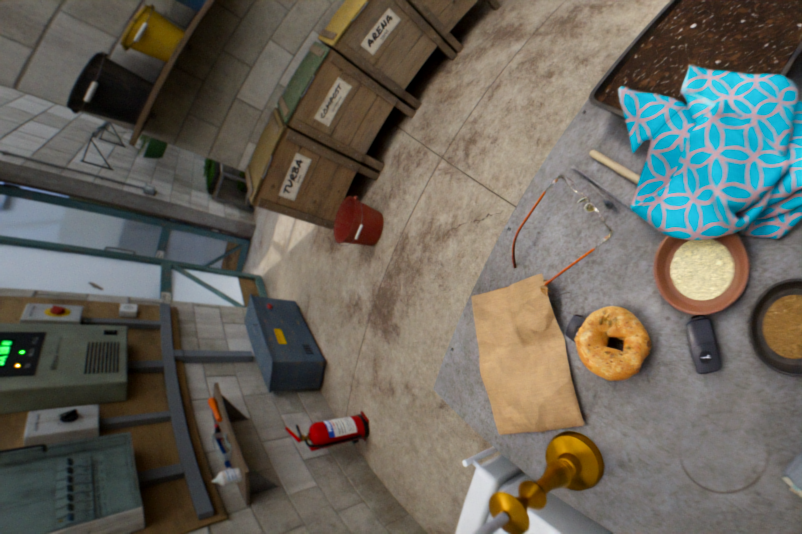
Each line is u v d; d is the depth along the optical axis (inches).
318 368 46.22
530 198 18.09
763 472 15.28
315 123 35.15
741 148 15.22
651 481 15.28
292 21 25.57
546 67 59.57
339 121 40.74
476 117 58.18
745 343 16.46
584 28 61.21
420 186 55.91
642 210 16.03
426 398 48.16
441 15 51.36
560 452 14.97
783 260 17.12
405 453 45.93
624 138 18.55
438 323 50.69
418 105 59.50
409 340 50.17
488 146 56.66
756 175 15.42
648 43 17.75
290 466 26.12
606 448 15.61
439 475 45.37
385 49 43.31
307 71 30.21
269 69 25.68
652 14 61.15
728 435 15.67
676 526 14.79
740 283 16.39
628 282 17.10
